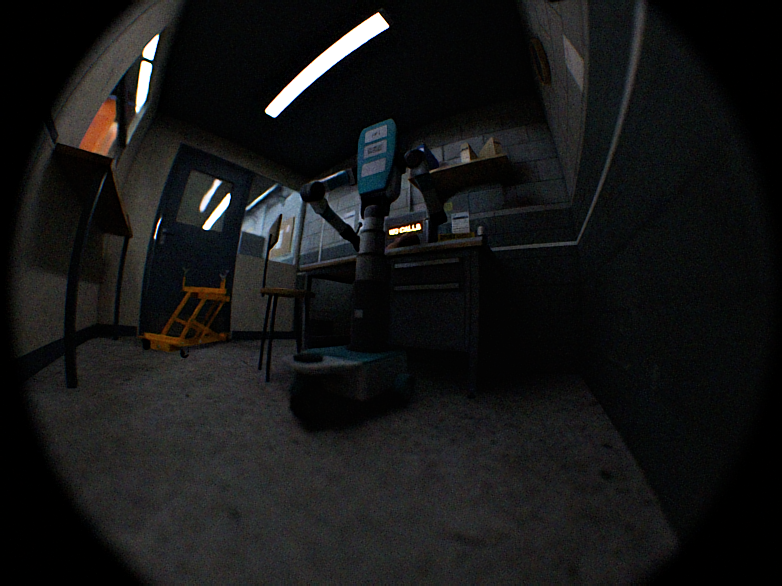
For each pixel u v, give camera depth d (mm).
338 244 2603
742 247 93
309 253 2923
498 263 1358
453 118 1919
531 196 1483
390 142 1073
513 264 1535
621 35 174
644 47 138
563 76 629
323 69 1303
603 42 244
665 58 110
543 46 685
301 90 1492
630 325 489
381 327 1003
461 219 1797
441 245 1109
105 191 557
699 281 190
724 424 93
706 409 138
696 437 141
